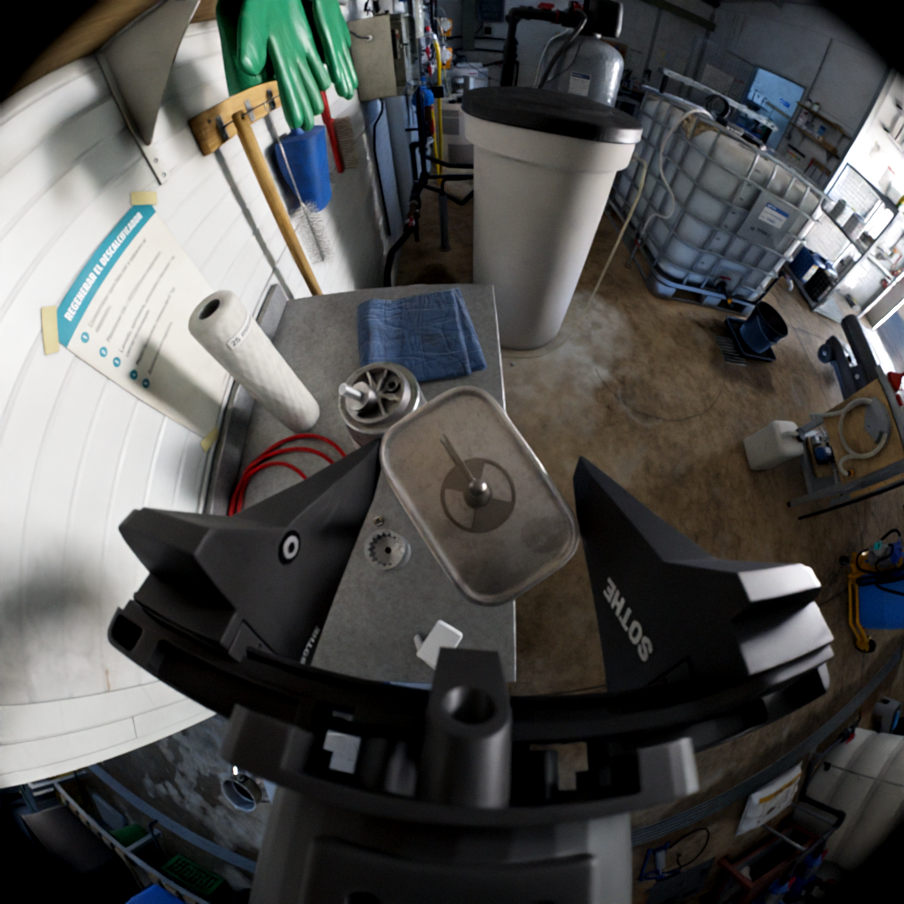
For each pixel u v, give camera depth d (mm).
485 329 533
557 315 1351
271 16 69
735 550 1186
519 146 624
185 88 147
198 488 369
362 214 1034
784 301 1868
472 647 366
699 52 1406
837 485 896
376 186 1168
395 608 384
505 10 1570
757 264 1280
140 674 199
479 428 116
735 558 1173
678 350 1579
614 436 1393
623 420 1421
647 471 1333
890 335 2068
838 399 1511
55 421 145
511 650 364
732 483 1303
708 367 1545
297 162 432
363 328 507
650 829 694
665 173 1255
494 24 1806
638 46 1716
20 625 73
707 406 1453
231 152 304
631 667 66
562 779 870
